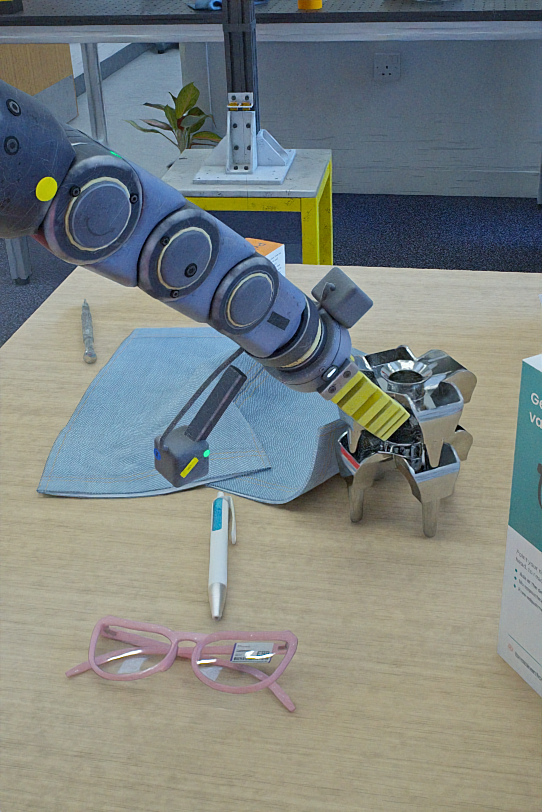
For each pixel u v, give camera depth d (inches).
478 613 26.01
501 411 34.65
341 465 28.85
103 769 22.21
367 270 45.81
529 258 121.73
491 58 133.15
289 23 100.79
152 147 170.20
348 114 140.34
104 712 23.64
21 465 32.97
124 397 36.35
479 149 139.13
